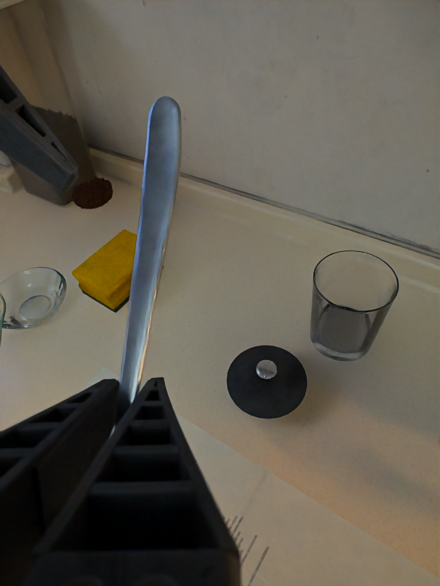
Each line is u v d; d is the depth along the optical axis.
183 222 0.604
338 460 0.360
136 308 0.120
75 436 0.086
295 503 0.340
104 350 0.463
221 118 0.513
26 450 0.073
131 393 0.114
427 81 0.355
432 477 0.343
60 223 0.631
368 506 0.333
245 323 0.470
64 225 0.627
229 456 0.371
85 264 0.499
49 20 0.566
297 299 0.487
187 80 0.503
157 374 0.436
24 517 0.065
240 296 0.498
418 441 0.364
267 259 0.536
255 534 0.327
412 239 0.474
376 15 0.343
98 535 0.059
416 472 0.347
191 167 0.607
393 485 0.342
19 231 0.627
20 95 0.120
